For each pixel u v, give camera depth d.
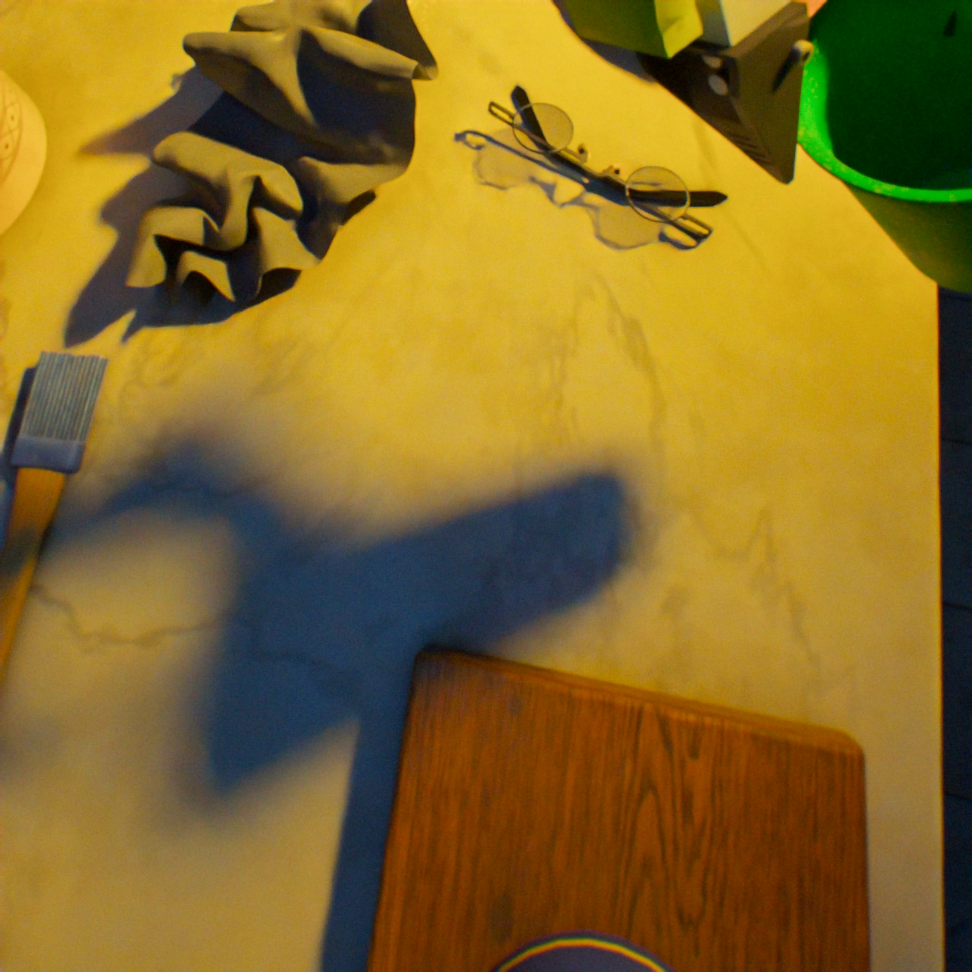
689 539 0.372
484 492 0.392
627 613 0.364
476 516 0.388
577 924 0.304
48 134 0.510
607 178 0.441
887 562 0.358
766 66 0.191
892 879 0.316
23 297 0.467
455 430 0.405
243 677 0.374
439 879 0.315
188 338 0.444
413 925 0.311
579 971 0.279
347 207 0.462
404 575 0.382
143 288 0.459
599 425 0.397
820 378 0.392
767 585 0.361
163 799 0.359
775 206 0.429
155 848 0.352
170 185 0.484
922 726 0.334
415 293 0.437
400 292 0.438
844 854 0.302
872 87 0.272
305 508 0.400
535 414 0.403
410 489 0.397
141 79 0.518
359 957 0.328
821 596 0.357
